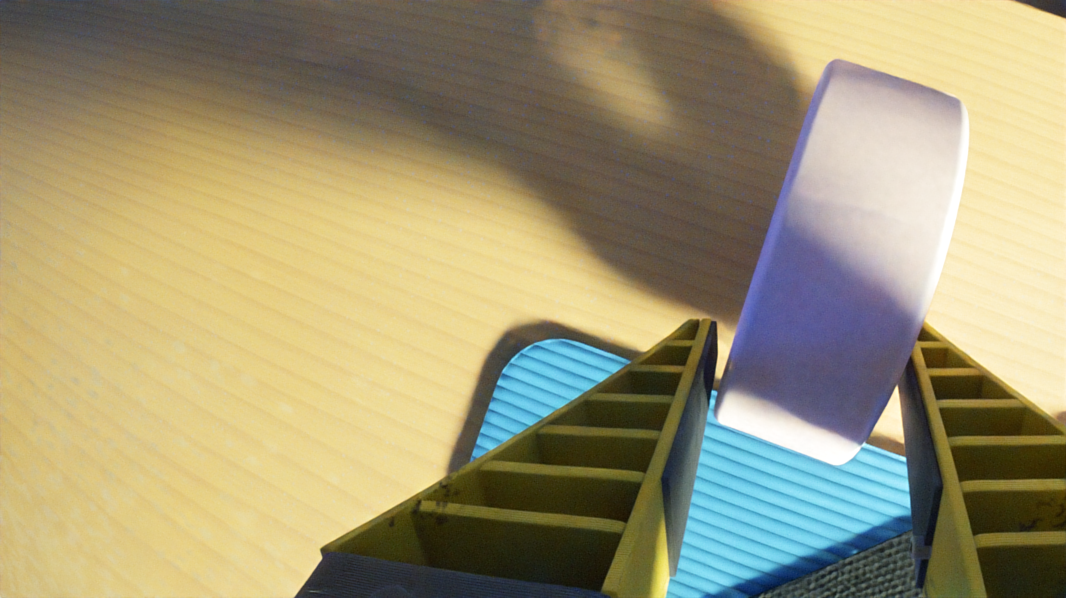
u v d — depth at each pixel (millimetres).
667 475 93
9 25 261
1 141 252
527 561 89
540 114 189
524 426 176
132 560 211
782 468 160
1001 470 88
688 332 137
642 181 180
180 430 209
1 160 250
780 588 154
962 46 162
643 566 84
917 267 97
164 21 231
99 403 220
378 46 205
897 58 166
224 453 204
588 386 173
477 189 191
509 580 76
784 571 157
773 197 171
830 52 171
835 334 102
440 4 201
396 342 193
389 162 199
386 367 193
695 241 175
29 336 234
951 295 157
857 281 100
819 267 101
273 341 203
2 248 244
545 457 108
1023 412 94
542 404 176
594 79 186
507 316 185
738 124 175
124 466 215
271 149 211
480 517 88
